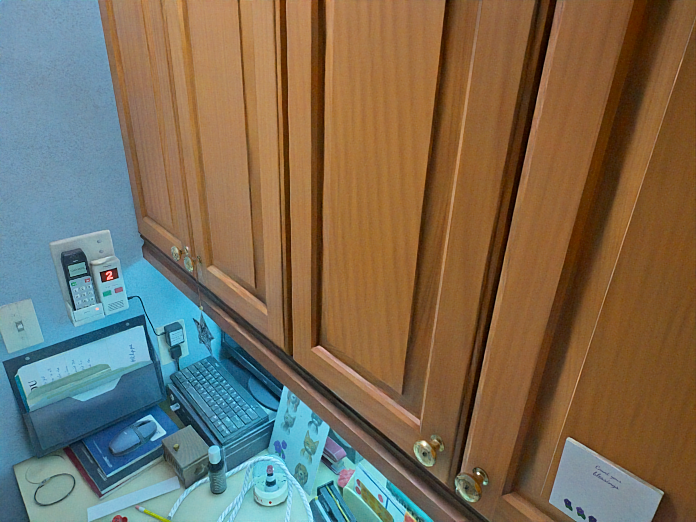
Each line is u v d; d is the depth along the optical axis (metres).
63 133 0.966
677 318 0.304
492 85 0.352
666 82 0.276
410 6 0.388
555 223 0.346
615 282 0.326
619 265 0.321
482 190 0.384
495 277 0.404
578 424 0.379
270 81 0.558
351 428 0.661
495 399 0.435
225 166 0.703
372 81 0.441
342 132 0.491
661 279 0.304
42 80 0.911
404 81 0.413
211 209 0.781
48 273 1.042
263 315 0.743
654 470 0.343
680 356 0.309
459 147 0.393
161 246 1.018
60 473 1.128
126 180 1.082
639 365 0.330
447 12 0.367
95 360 1.175
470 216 0.400
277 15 0.520
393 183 0.457
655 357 0.320
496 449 0.451
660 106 0.281
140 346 1.244
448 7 0.365
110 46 0.915
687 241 0.288
